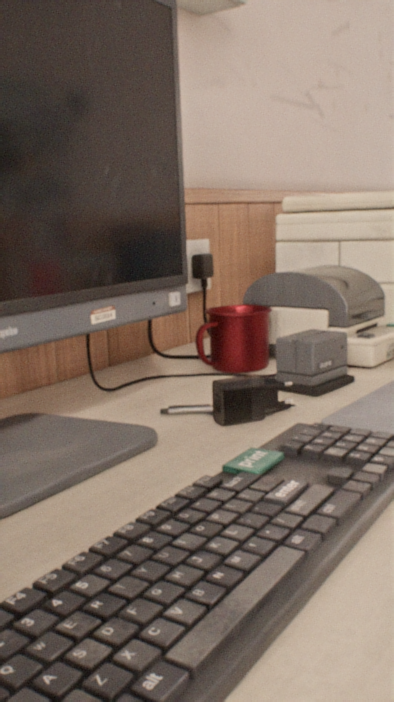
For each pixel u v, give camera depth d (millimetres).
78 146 607
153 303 715
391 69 1807
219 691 274
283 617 323
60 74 582
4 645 295
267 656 310
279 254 1177
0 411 738
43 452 566
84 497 497
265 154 1286
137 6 657
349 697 281
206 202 1115
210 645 290
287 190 1353
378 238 1073
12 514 470
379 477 475
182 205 741
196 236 1103
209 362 870
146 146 685
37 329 585
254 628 311
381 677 293
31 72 556
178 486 511
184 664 279
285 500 431
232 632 302
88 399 774
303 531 391
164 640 294
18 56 544
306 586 347
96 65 617
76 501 491
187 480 522
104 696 263
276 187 1332
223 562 371
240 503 432
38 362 842
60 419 660
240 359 866
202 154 1114
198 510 428
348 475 472
